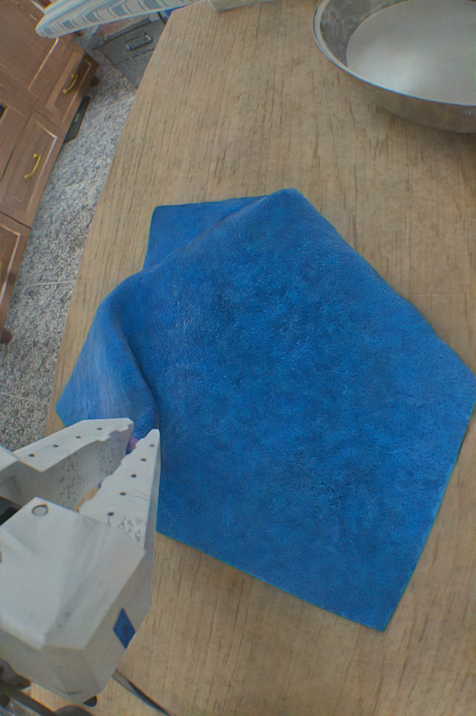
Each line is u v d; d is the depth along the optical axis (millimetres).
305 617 158
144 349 214
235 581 175
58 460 130
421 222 176
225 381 187
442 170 176
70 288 1554
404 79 181
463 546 139
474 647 124
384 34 192
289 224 179
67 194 1721
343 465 166
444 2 180
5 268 1546
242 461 183
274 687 153
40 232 1739
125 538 96
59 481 131
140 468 134
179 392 197
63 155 1830
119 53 1492
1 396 1610
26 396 1536
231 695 160
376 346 162
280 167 213
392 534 151
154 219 228
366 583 150
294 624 159
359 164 195
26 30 1360
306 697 146
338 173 198
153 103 273
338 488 165
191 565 185
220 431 186
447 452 150
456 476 148
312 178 204
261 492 178
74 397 229
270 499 175
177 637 179
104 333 196
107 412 202
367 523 156
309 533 165
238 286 188
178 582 186
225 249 192
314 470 171
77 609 75
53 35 533
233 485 182
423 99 142
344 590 153
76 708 187
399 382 159
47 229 1720
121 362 185
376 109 197
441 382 151
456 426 149
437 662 129
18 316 1667
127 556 93
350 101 205
